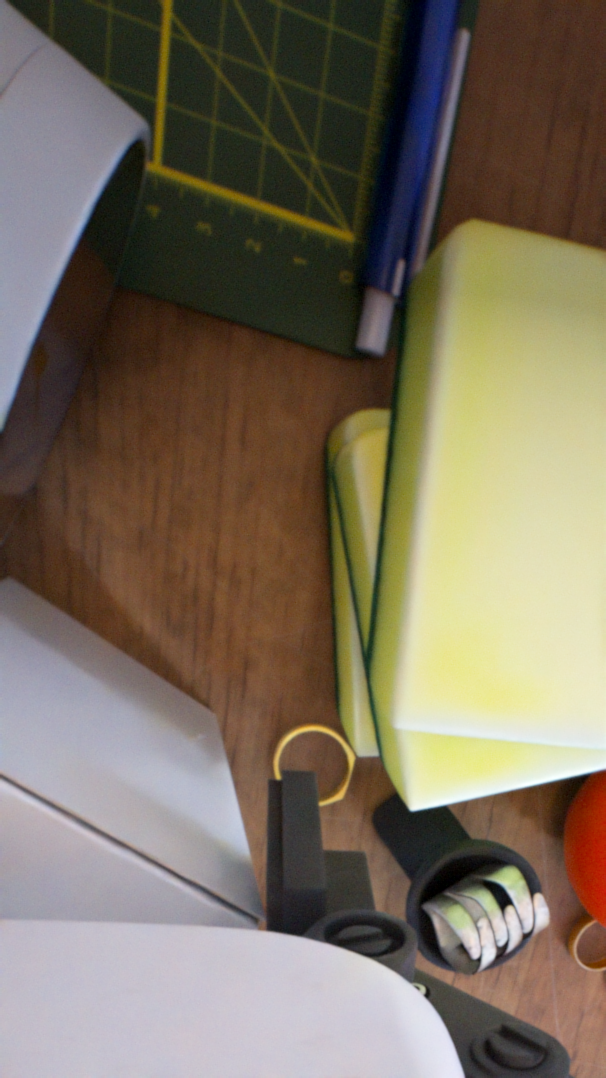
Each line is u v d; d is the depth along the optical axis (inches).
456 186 7.75
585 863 9.85
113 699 6.93
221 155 7.22
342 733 9.76
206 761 7.22
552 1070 3.73
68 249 5.07
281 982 2.72
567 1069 3.77
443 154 7.41
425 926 9.32
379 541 6.63
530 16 7.33
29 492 8.08
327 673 9.42
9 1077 2.24
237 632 9.03
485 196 7.82
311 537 8.78
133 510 8.33
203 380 7.99
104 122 5.22
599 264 5.27
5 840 4.33
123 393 7.90
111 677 7.55
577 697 6.44
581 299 5.33
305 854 4.44
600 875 9.77
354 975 2.80
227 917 4.79
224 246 7.50
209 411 8.10
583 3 7.37
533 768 7.90
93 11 6.68
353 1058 2.49
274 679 9.33
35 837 4.36
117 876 4.55
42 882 4.47
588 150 7.84
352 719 8.69
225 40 6.91
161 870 4.64
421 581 5.85
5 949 2.69
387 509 6.41
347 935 4.09
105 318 7.63
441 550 5.79
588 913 11.57
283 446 8.36
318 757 9.82
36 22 6.64
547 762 7.90
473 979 11.66
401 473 6.03
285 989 2.69
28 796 4.31
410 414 5.82
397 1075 2.47
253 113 7.15
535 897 8.64
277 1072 2.40
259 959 2.80
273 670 9.28
